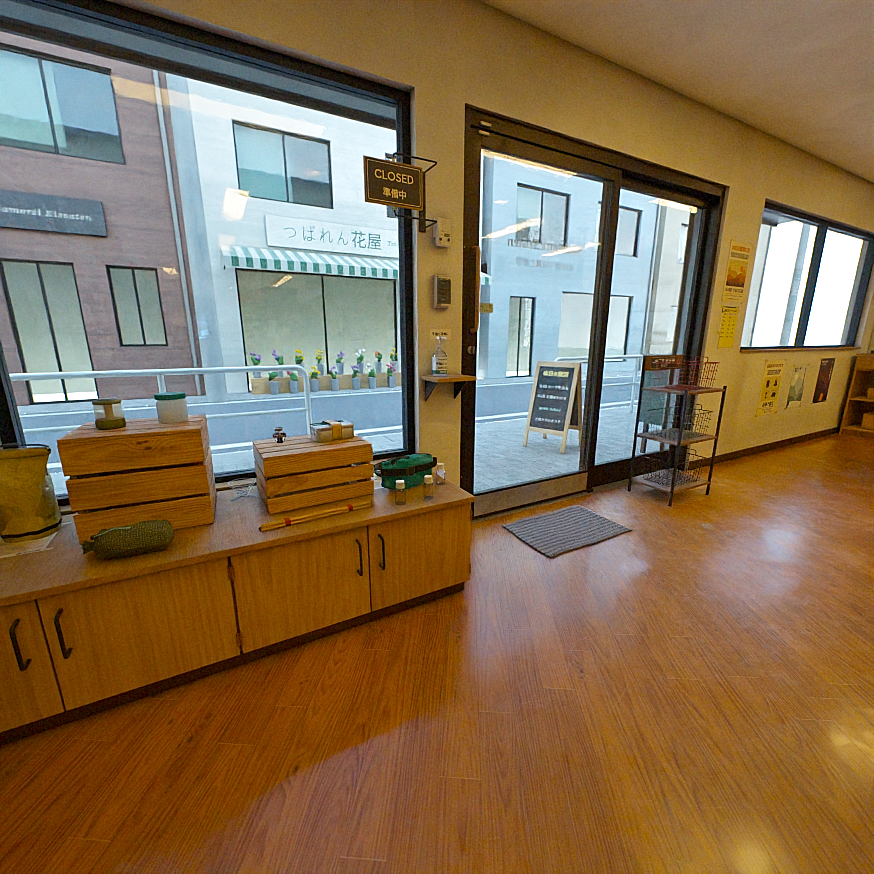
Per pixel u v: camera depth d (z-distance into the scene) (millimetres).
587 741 1120
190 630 1249
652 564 1994
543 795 988
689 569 1951
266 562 1318
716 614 1634
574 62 2096
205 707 1221
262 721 1177
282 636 1397
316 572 1408
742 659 1406
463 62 1828
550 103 2080
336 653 1431
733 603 1702
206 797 982
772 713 1203
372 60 1653
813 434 4445
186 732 1144
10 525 1258
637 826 925
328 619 1468
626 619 1605
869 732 1145
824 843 893
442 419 2164
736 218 3013
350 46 1606
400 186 1657
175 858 867
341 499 1597
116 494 1261
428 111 1800
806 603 1702
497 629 1549
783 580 1863
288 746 1105
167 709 1214
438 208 1913
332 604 1463
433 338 2040
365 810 956
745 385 3566
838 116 2744
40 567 1135
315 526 1383
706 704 1233
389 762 1064
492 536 2272
